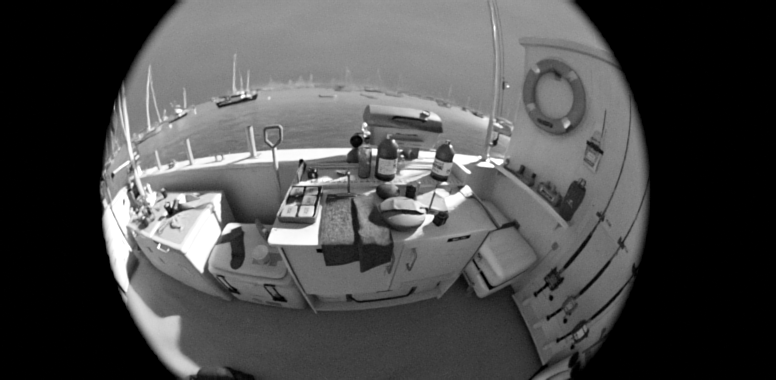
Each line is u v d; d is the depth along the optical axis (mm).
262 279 665
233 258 667
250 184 1056
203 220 670
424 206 650
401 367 625
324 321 861
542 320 548
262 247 712
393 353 712
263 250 720
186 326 366
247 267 656
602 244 291
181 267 518
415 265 683
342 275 643
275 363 518
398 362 657
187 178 875
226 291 745
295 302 815
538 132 868
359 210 592
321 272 613
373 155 1158
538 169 915
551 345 327
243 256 697
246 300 800
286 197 608
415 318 927
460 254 714
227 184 1011
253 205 1155
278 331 720
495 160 1470
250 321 707
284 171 1060
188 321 416
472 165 1242
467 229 578
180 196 754
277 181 1005
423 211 575
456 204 712
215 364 278
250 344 564
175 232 494
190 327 388
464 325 845
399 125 902
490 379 412
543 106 757
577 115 434
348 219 569
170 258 466
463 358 625
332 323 858
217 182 980
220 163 915
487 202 1375
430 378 538
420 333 829
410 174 876
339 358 657
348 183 680
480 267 937
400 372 595
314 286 676
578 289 388
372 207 614
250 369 404
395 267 664
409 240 525
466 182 839
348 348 724
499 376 404
